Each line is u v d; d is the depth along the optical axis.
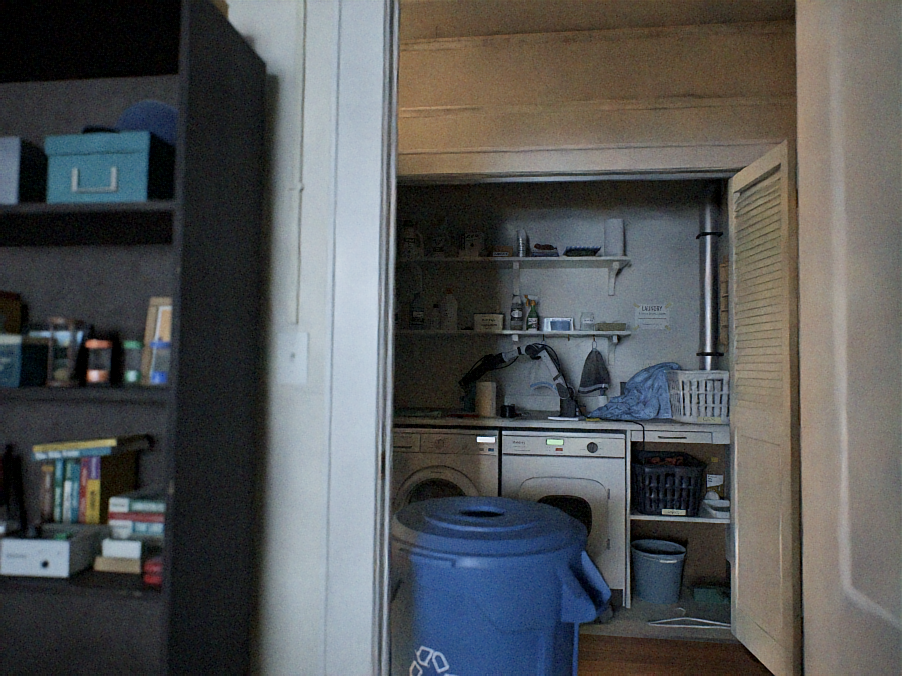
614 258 3.350
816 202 1.147
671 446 3.421
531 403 3.645
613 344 3.513
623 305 3.625
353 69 1.305
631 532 3.426
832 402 1.078
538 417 3.137
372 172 1.290
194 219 1.026
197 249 1.036
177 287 0.985
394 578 1.567
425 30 2.761
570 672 1.599
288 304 1.306
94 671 1.286
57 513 1.186
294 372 1.305
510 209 3.735
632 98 2.705
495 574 1.434
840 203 1.068
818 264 1.137
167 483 0.972
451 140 2.796
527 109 2.748
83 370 1.204
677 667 2.339
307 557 1.288
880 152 0.948
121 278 1.320
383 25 1.302
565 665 1.559
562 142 2.734
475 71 2.798
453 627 1.461
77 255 1.335
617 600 2.888
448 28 2.742
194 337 1.029
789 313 2.190
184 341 0.999
